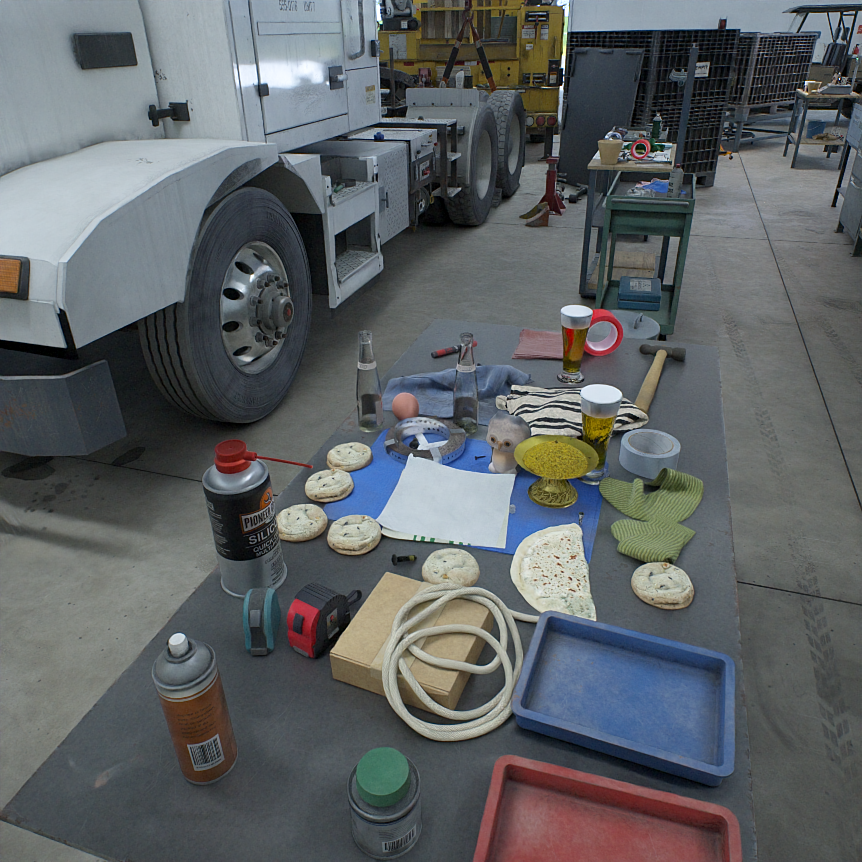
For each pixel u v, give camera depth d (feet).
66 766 2.722
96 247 6.893
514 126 24.761
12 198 7.450
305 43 11.291
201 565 8.009
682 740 2.761
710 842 2.416
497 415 4.338
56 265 6.616
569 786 2.542
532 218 21.604
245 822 2.517
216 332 9.353
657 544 3.720
